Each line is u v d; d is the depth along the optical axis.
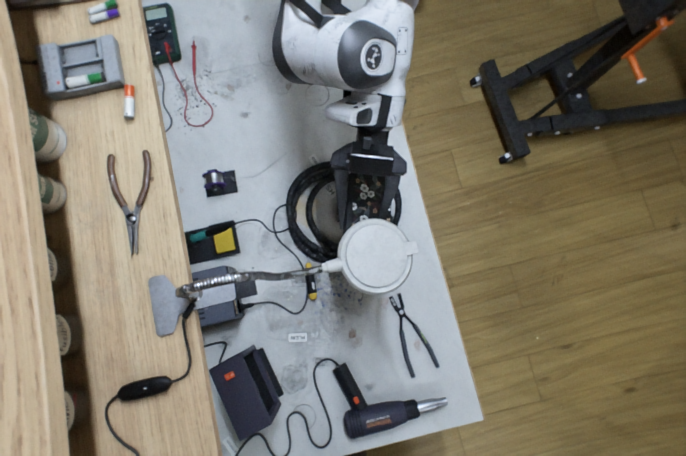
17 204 0.300
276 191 1.091
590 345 1.851
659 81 2.048
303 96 1.134
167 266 0.592
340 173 0.730
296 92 1.136
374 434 0.996
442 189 1.966
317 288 1.051
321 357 1.024
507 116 1.865
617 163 1.984
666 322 1.867
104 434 0.556
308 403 1.007
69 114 0.628
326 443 0.990
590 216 1.944
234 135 1.116
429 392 1.011
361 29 0.562
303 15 0.624
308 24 0.602
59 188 0.594
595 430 1.796
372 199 0.803
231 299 0.584
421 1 2.121
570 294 1.886
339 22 0.571
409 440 1.789
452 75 2.057
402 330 1.024
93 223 0.602
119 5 0.656
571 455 1.780
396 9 0.612
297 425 0.999
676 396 1.820
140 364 0.570
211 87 1.138
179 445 0.554
